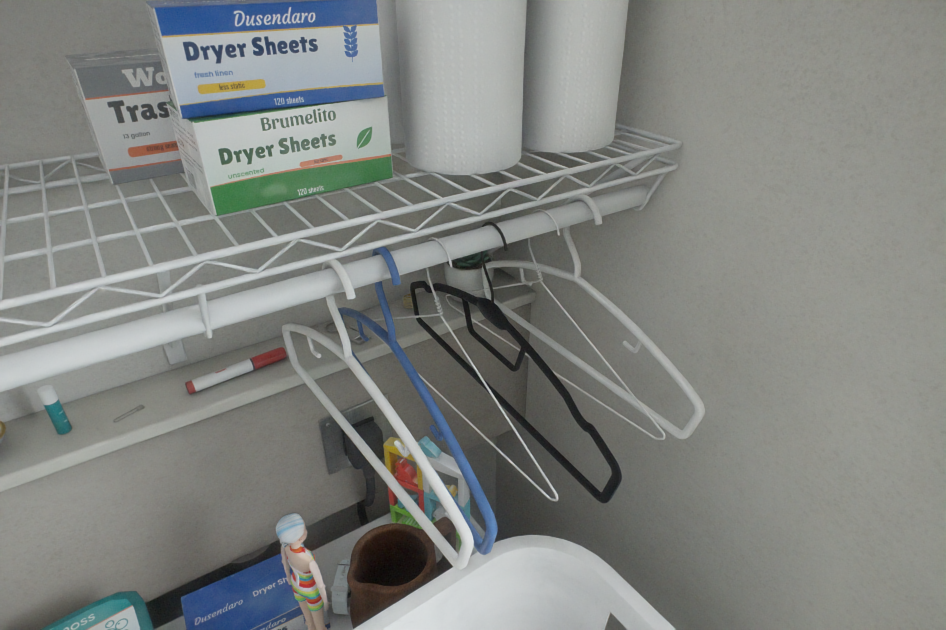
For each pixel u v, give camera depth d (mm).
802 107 562
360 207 890
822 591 705
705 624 904
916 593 607
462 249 609
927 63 472
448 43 522
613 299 864
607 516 1042
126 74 535
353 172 550
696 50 637
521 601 693
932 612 599
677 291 758
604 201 703
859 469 620
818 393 634
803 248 601
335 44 489
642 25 685
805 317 621
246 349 874
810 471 671
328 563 939
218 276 815
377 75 517
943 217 493
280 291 520
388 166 569
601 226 840
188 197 750
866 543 638
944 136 476
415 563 830
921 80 478
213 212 497
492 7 512
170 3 457
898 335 549
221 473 837
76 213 690
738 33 593
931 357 531
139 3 638
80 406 765
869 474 613
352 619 769
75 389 775
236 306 502
